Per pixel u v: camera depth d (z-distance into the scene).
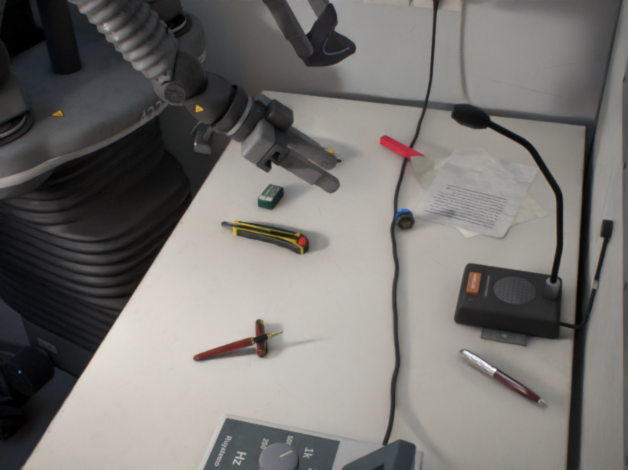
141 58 1.092
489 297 1.158
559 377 1.090
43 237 1.510
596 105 1.587
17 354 1.786
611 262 0.985
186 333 1.170
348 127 1.571
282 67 1.716
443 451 1.006
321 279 1.248
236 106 1.155
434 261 1.272
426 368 1.108
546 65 1.566
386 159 1.486
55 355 1.803
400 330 1.163
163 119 1.877
